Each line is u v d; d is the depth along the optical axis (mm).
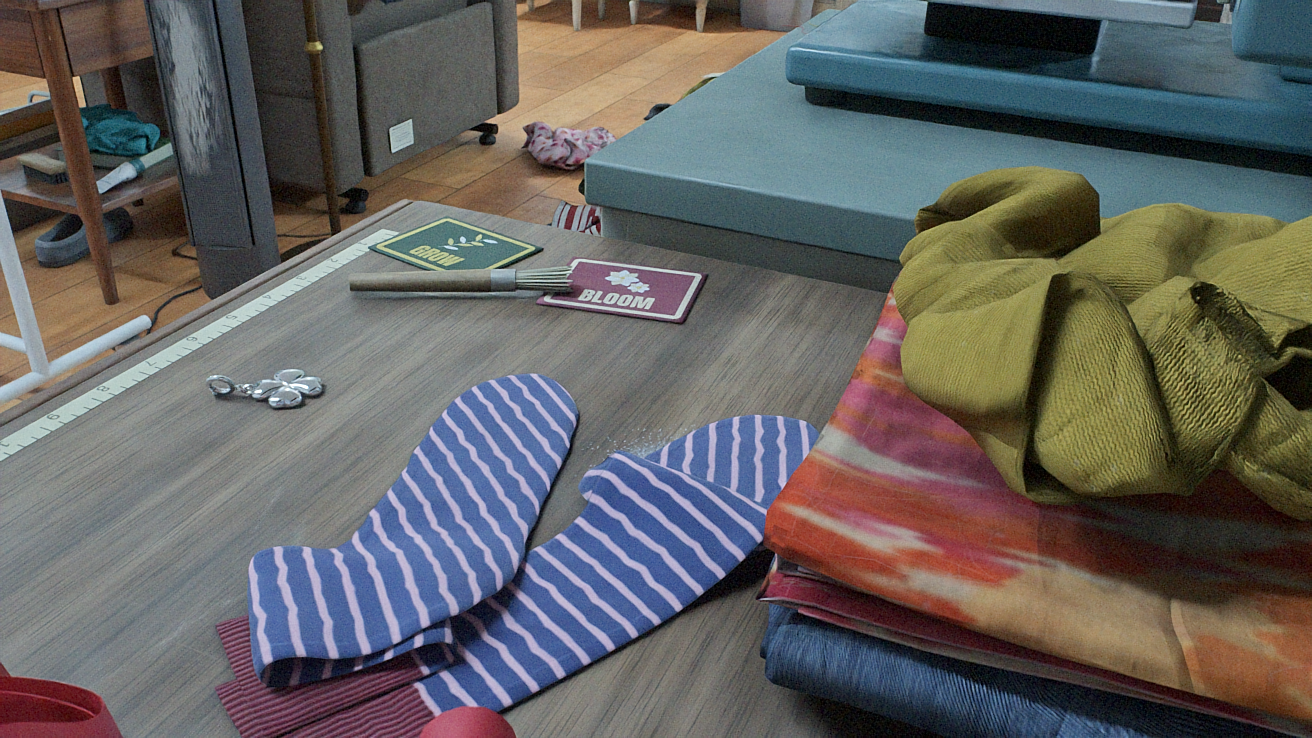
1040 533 310
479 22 2915
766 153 646
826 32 747
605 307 552
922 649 292
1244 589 293
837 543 291
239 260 2002
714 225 614
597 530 387
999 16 718
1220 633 273
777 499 304
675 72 3921
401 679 327
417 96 2734
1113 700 284
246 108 1908
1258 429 278
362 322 534
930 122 709
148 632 347
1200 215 371
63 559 376
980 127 702
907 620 297
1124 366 282
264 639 323
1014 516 320
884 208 573
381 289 556
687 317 547
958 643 290
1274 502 277
